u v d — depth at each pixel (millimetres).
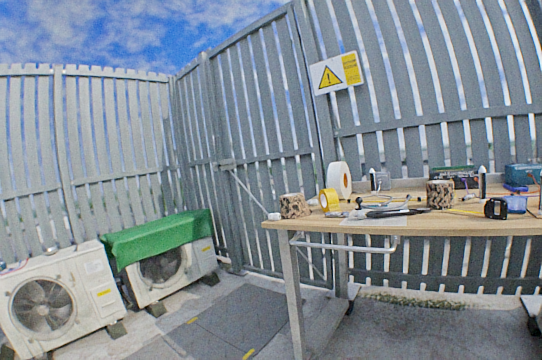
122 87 1788
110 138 1725
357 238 1317
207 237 1907
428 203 549
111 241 1318
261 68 1473
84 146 1543
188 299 1643
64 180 1352
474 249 872
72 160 1465
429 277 1028
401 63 952
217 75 1757
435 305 1032
